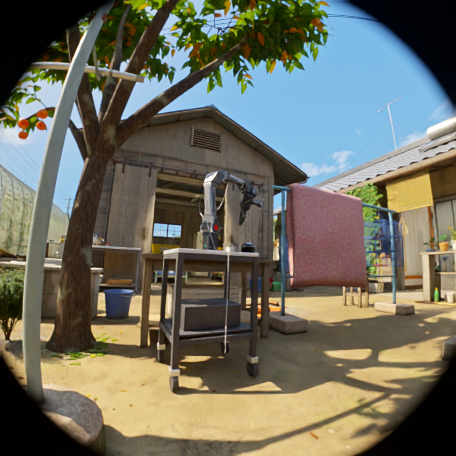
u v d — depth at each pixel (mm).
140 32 1913
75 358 1000
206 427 623
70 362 955
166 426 613
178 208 9153
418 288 5088
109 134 1372
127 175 4045
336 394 809
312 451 510
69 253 1198
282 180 5921
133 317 1944
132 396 757
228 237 4619
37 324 462
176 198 9173
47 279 1633
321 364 1103
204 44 1834
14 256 1888
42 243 487
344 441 534
